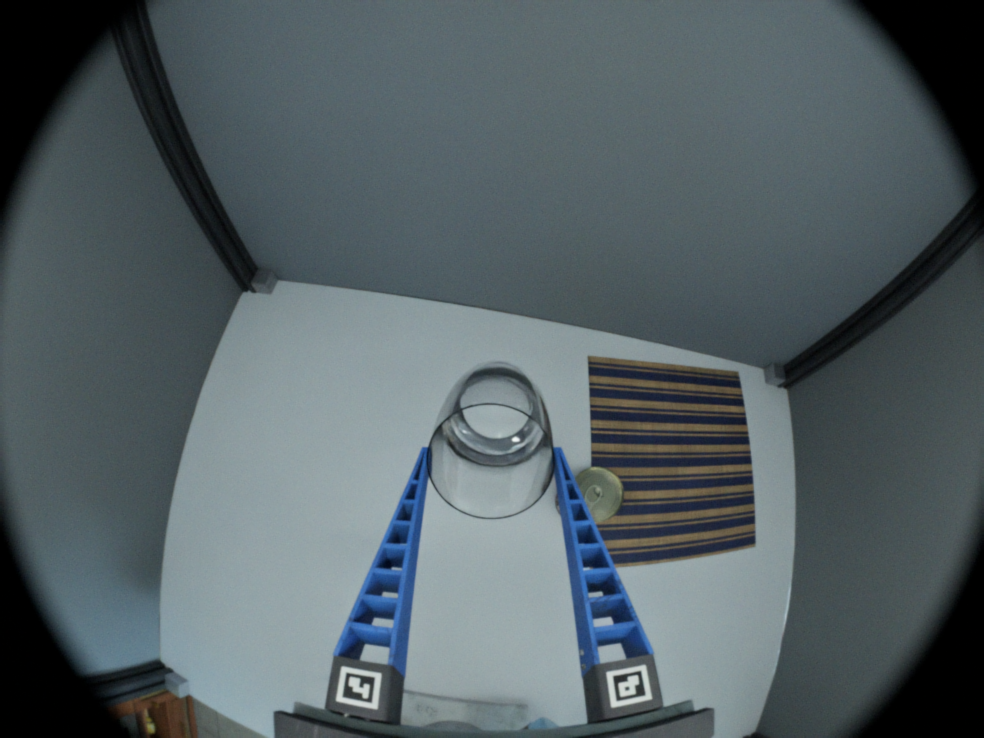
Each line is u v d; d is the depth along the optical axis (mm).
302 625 438
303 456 552
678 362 687
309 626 439
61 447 226
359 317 662
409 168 422
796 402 653
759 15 156
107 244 280
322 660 417
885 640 210
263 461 539
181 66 230
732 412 652
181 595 409
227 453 534
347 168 425
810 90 199
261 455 542
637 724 77
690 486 586
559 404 630
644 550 537
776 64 195
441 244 550
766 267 452
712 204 388
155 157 315
